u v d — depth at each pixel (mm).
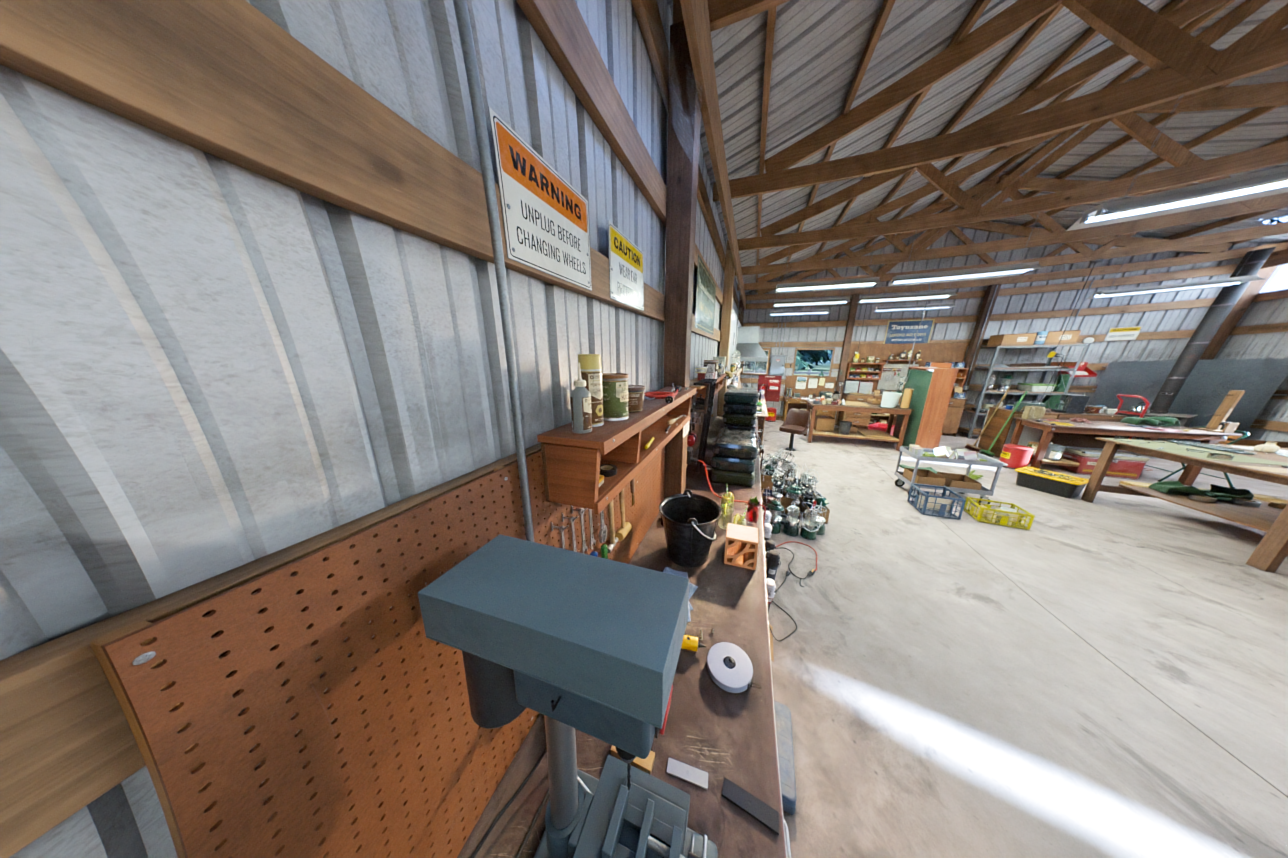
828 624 2253
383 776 505
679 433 1929
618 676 358
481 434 673
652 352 1751
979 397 7556
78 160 301
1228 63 2108
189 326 339
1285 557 3111
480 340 672
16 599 304
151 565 336
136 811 373
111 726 315
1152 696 1980
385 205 447
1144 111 4153
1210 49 2112
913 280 3855
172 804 338
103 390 308
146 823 380
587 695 383
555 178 778
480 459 676
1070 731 1756
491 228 563
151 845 387
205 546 360
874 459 5760
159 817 386
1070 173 5244
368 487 484
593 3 958
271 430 389
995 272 3575
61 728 299
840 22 1941
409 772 543
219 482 363
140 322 320
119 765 323
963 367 7282
